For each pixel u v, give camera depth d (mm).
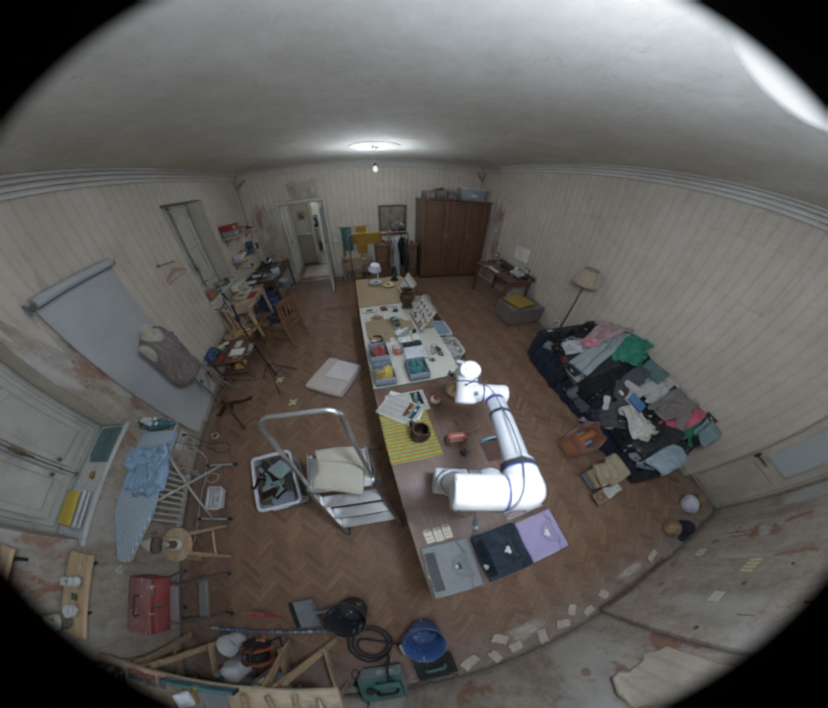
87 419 833
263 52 278
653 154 923
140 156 754
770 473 705
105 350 973
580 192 2231
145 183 1155
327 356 3036
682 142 581
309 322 3692
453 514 1025
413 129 1491
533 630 692
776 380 771
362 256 4849
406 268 3493
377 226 4536
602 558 1069
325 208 3910
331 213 4042
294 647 552
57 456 511
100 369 923
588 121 790
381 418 1538
